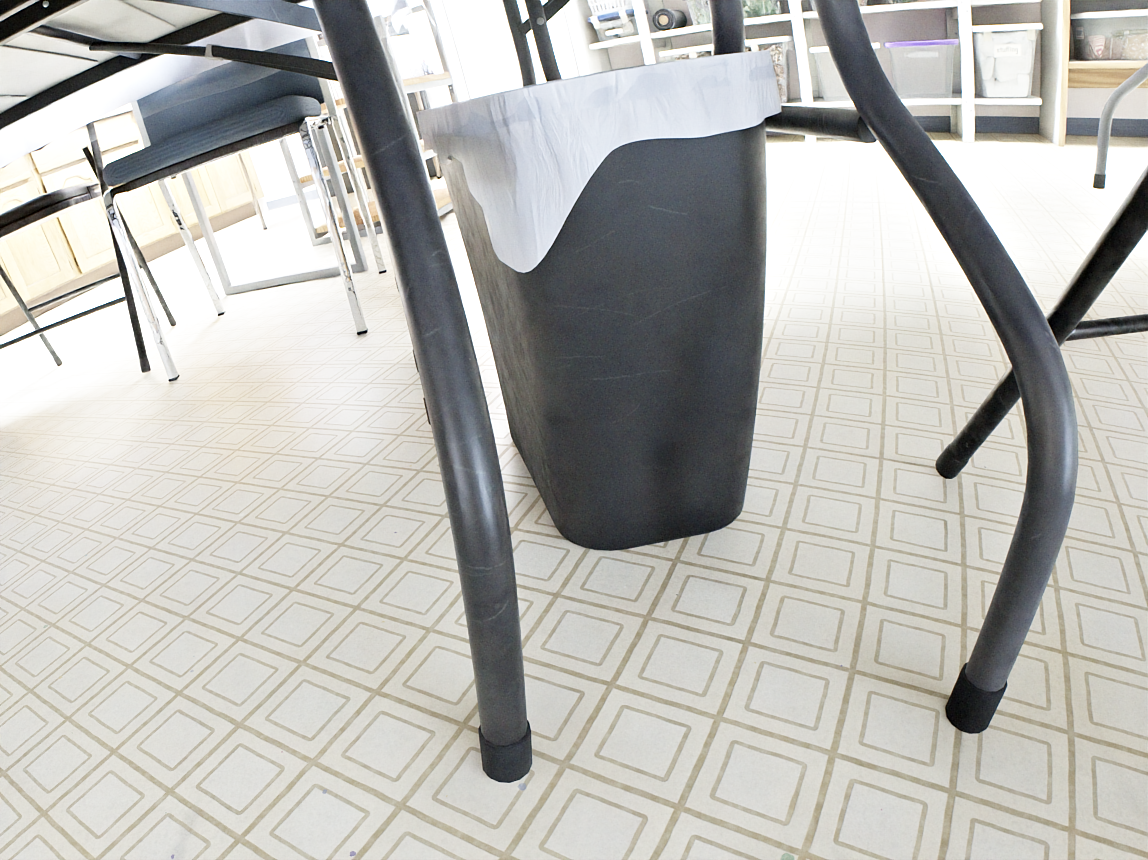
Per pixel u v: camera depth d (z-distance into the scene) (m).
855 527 0.434
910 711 0.306
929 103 1.311
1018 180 0.902
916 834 0.255
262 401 1.126
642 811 0.351
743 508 0.509
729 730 0.363
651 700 0.408
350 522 0.724
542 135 0.349
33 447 1.396
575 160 0.349
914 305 0.653
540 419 0.520
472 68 2.485
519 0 2.137
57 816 0.528
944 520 0.392
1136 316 0.227
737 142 0.320
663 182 0.349
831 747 0.319
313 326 1.410
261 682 0.573
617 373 0.437
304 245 2.424
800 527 0.463
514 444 0.734
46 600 0.827
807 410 0.576
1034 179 0.880
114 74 1.289
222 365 1.392
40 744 0.609
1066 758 0.225
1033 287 0.569
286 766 0.489
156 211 3.712
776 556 0.452
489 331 0.661
